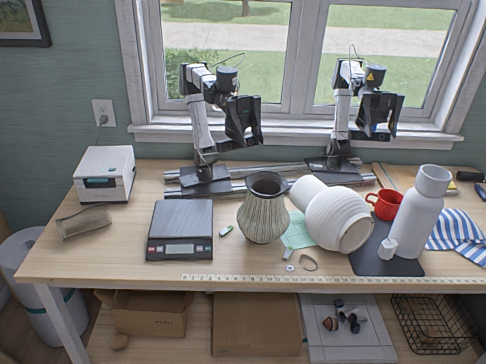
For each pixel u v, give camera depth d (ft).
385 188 4.488
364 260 3.515
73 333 4.117
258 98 2.847
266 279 3.295
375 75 3.192
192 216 3.780
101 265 3.378
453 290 3.562
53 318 3.824
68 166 5.169
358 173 4.624
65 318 3.904
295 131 4.709
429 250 3.666
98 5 3.901
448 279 3.340
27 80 4.404
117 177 3.952
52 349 5.511
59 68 4.317
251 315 4.957
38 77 4.382
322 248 3.656
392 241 3.470
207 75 3.504
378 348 4.844
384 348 4.856
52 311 3.747
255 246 3.657
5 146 4.969
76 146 4.970
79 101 4.573
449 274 3.394
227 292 5.279
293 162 4.849
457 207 4.304
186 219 3.736
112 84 4.440
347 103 4.312
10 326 5.815
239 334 4.706
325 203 3.337
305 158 4.912
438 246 3.695
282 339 4.659
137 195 4.334
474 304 5.904
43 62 4.272
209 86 3.246
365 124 3.093
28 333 5.723
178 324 4.821
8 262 4.477
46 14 3.952
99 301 6.295
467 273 3.409
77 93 4.509
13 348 5.497
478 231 3.745
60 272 3.289
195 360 4.740
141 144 4.952
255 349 4.680
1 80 4.402
